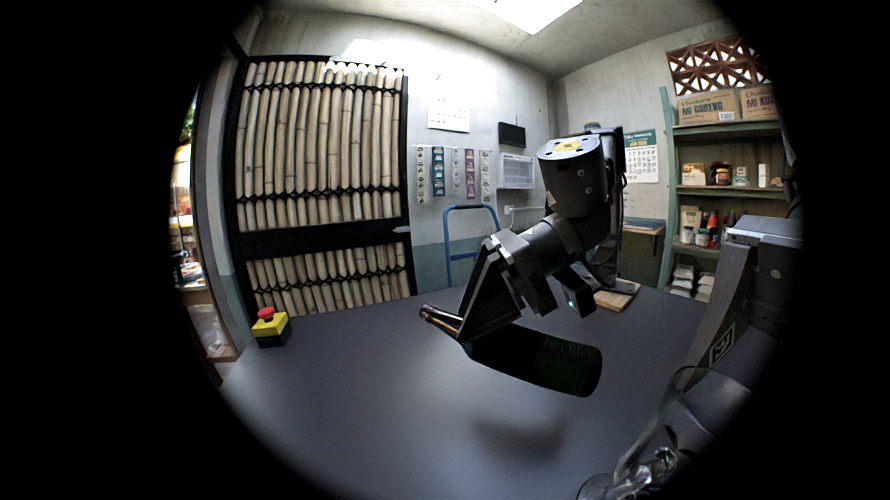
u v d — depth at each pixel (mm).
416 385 250
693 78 795
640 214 1312
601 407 187
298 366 226
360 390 219
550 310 164
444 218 999
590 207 162
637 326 346
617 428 149
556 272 207
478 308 180
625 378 225
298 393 174
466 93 1259
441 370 288
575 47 1223
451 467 127
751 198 612
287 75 570
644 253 1299
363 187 906
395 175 997
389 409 197
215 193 440
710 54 633
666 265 888
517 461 134
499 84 1416
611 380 230
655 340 288
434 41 1073
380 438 149
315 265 798
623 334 332
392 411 195
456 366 299
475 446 155
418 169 1093
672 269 1104
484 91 1347
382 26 860
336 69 722
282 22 502
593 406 193
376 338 356
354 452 121
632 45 1035
